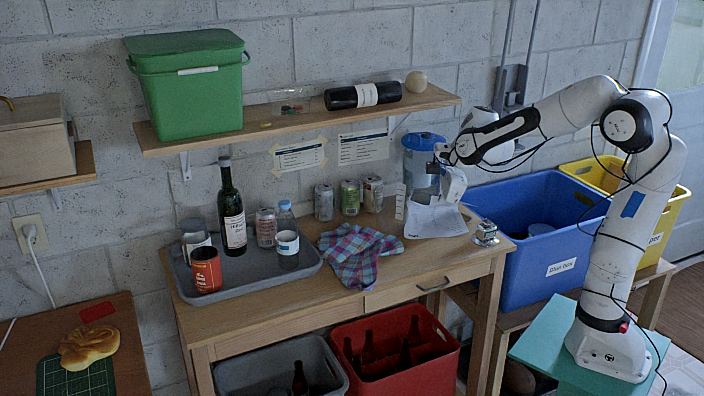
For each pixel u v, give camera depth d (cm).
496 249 170.0
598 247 131.7
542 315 166.3
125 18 139.2
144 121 151.0
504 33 192.3
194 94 134.6
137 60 125.5
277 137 171.7
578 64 214.1
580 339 148.1
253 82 160.8
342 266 159.5
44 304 162.2
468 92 196.5
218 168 167.5
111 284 168.8
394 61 178.1
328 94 155.1
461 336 255.5
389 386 188.0
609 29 213.0
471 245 172.0
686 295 286.3
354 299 151.5
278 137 171.9
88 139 147.8
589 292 143.7
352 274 155.7
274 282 152.3
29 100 132.7
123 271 168.5
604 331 144.2
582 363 147.8
